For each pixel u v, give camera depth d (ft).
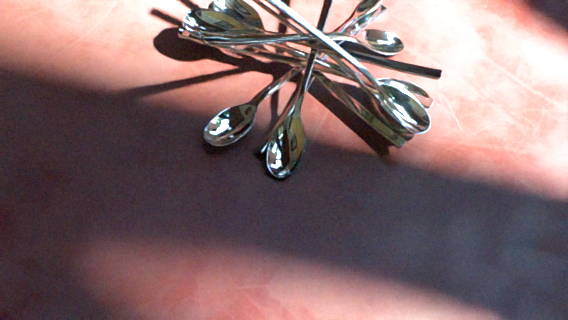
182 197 2.880
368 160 2.963
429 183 2.945
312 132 2.990
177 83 3.030
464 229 2.892
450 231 2.887
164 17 3.122
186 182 2.900
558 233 2.904
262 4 3.016
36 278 2.757
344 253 2.840
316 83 3.059
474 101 3.066
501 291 2.822
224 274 2.794
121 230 2.828
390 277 2.819
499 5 3.215
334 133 2.993
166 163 2.921
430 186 2.941
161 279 2.777
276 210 2.881
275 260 2.819
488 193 2.943
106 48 3.065
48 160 2.902
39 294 2.739
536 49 3.156
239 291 2.776
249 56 3.083
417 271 2.831
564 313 2.807
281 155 2.944
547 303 2.816
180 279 2.780
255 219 2.866
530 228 2.906
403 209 2.906
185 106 3.000
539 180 2.970
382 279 2.815
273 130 2.970
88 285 2.758
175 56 3.068
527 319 2.793
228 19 3.011
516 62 3.132
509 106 3.066
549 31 3.186
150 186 2.888
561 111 3.070
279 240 2.844
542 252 2.877
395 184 2.937
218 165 2.928
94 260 2.788
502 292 2.821
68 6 3.118
